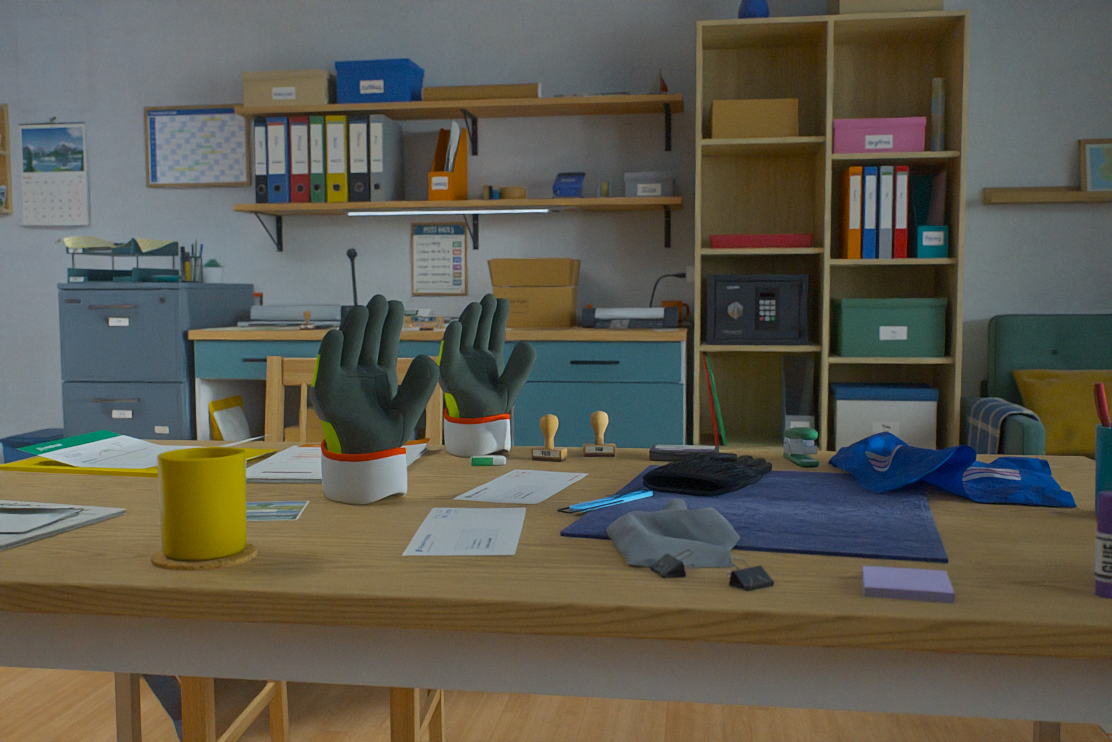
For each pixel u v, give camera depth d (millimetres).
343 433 1241
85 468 1470
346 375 1253
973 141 3871
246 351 3694
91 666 969
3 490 1341
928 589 851
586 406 3533
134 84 4326
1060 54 3804
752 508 1191
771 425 4029
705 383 4054
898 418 3651
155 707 2512
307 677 939
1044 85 3820
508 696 2572
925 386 3740
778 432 4028
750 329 3689
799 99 3922
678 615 834
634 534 985
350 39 4180
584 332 3500
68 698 2570
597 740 2318
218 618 892
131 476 1440
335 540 1063
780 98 3931
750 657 879
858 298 3727
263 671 944
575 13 4044
